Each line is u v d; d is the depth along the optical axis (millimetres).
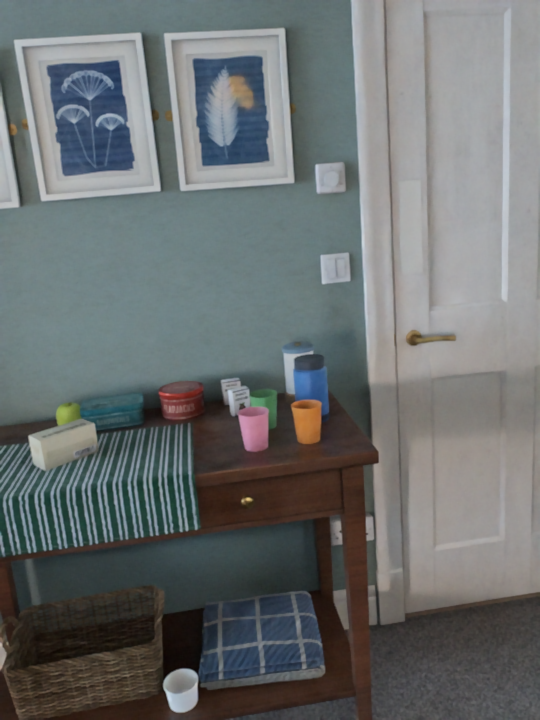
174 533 1438
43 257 1747
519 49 1793
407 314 1934
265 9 1677
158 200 1753
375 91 1752
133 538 1377
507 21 1775
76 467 1459
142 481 1358
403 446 2037
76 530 1354
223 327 1863
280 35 1674
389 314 1910
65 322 1797
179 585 2042
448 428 2056
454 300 1955
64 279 1769
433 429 2044
